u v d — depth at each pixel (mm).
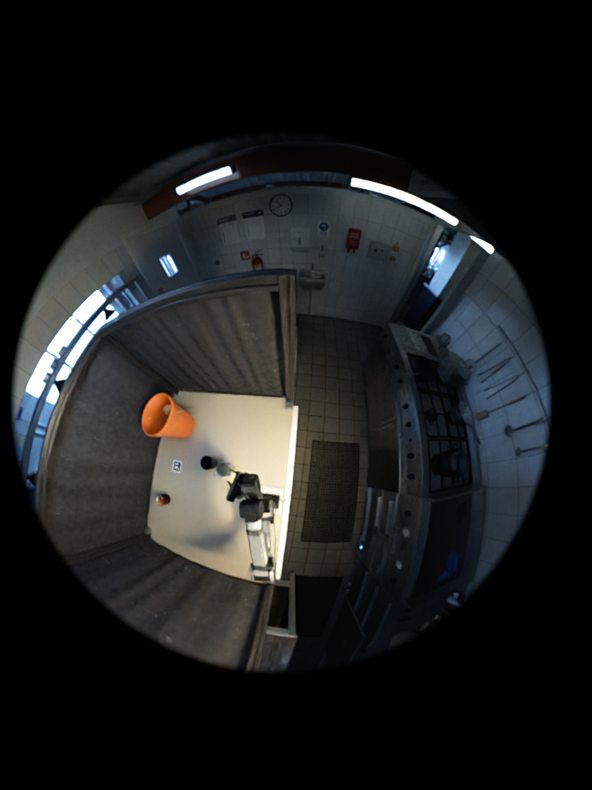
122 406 560
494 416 445
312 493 1392
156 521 621
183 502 688
